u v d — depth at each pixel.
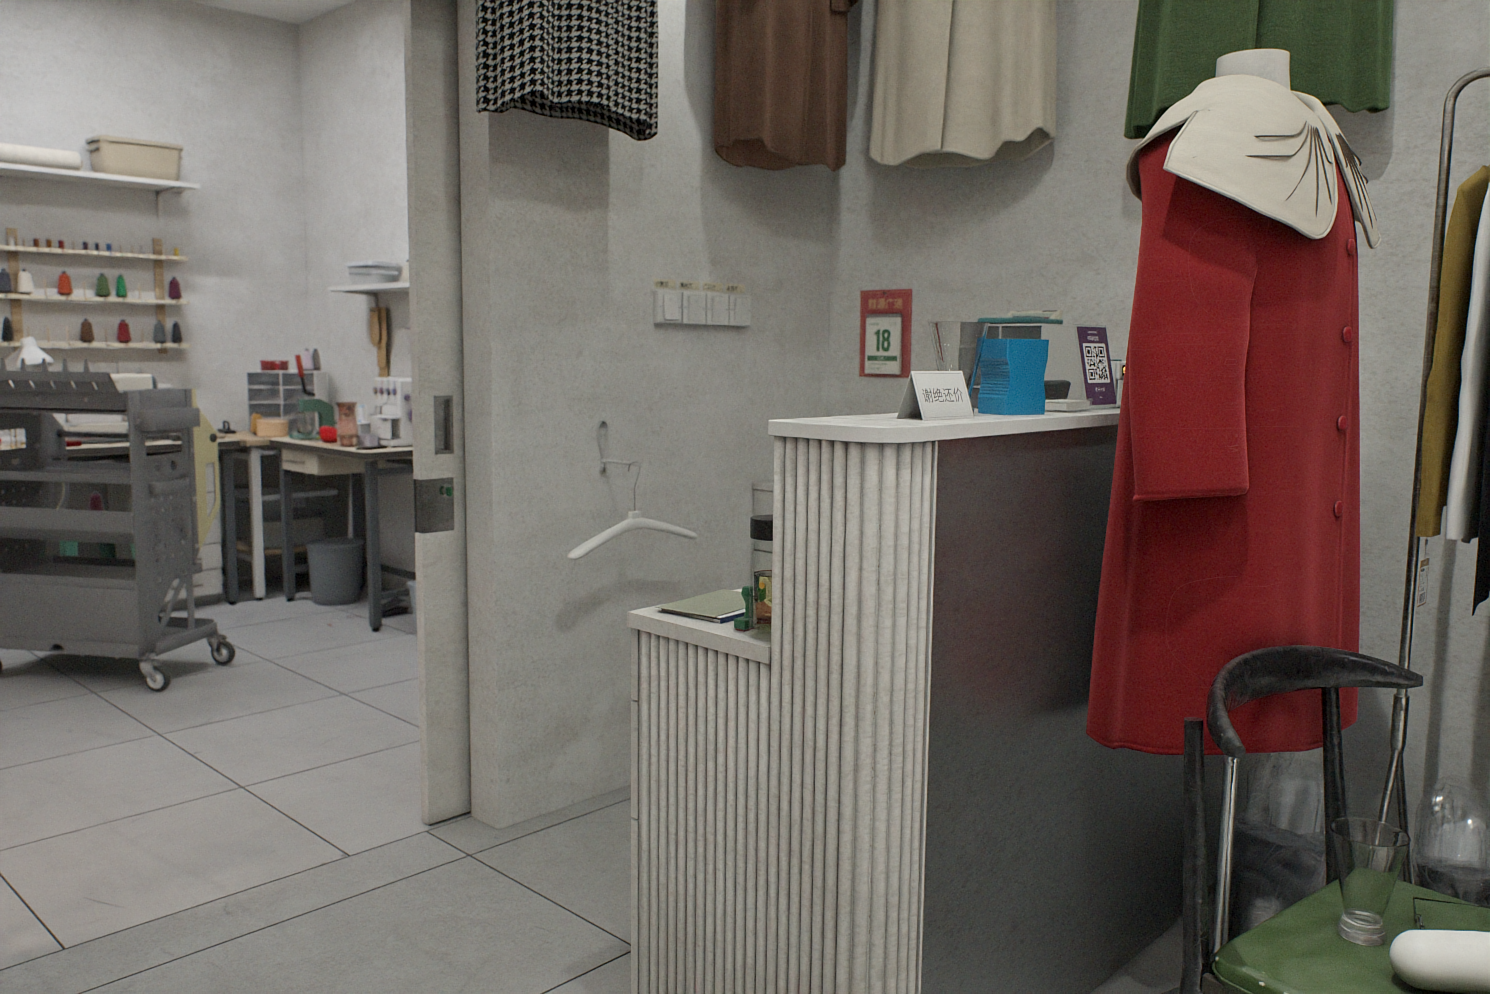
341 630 4.844
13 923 2.373
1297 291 1.673
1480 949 1.378
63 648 4.041
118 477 3.869
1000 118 2.931
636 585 3.115
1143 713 1.749
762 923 1.735
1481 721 2.446
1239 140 1.634
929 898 1.681
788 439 1.621
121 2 5.248
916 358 3.377
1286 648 1.680
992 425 1.676
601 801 3.047
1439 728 2.503
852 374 3.546
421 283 2.717
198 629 4.176
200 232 5.585
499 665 2.816
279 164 5.830
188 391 4.129
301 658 4.404
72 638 3.986
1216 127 1.651
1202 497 1.691
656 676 1.862
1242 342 1.644
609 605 3.053
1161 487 1.655
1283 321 1.672
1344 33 2.374
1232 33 2.468
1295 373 1.685
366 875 2.606
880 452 1.542
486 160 2.672
